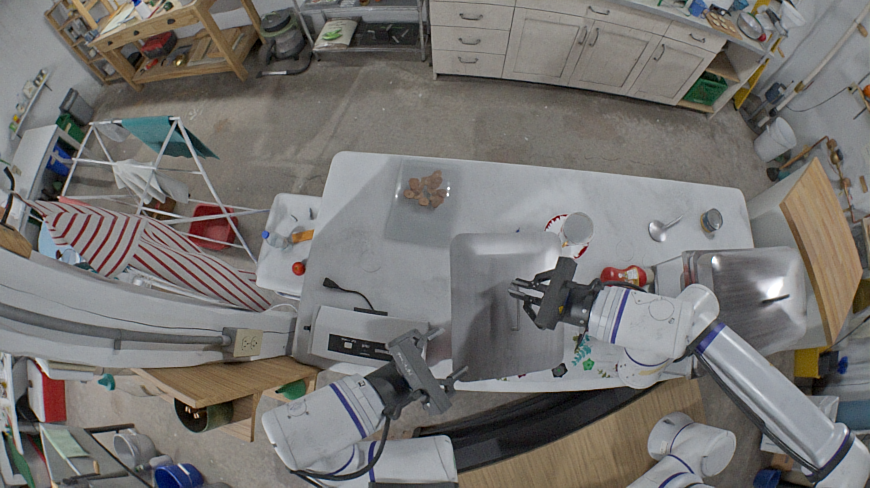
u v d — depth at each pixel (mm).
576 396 1238
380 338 775
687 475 420
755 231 993
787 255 590
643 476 542
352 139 2038
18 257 136
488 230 985
